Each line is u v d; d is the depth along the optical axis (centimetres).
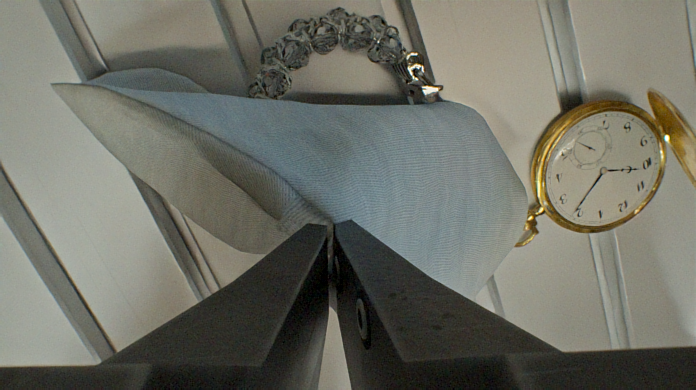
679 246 18.4
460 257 12.7
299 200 9.0
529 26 15.5
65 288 18.0
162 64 15.1
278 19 14.9
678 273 18.7
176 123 9.5
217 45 15.1
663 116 15.5
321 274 7.8
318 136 10.4
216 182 13.1
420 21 15.2
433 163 11.4
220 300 5.7
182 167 13.2
